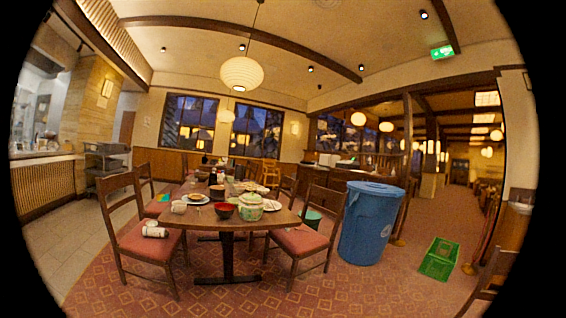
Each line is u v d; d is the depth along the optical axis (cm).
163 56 237.3
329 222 235.4
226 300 72.0
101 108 146.7
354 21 134.4
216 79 363.6
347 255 127.9
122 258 68.1
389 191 113.2
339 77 291.2
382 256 125.3
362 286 86.0
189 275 86.8
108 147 149.6
